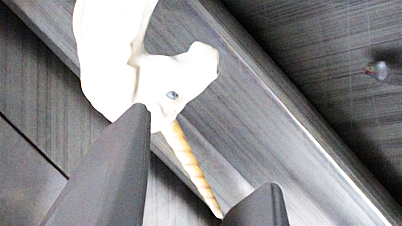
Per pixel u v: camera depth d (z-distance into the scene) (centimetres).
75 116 44.6
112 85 23.9
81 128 44.7
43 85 43.8
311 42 34.2
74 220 12.9
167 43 39.7
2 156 42.3
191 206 48.0
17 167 42.7
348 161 37.4
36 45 43.8
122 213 11.9
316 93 36.8
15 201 42.4
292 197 44.7
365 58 33.0
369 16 30.9
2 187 42.1
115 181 12.2
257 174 44.9
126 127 13.3
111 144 13.3
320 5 32.0
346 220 43.3
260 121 40.5
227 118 42.1
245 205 15.3
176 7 37.0
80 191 13.3
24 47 43.4
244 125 41.7
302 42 34.5
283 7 33.4
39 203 43.1
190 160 25.3
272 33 35.2
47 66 44.0
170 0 36.8
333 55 34.0
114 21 23.0
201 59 25.3
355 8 31.0
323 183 41.7
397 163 37.4
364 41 32.2
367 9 30.7
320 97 36.8
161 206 46.9
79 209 12.9
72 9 42.0
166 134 25.2
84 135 44.8
